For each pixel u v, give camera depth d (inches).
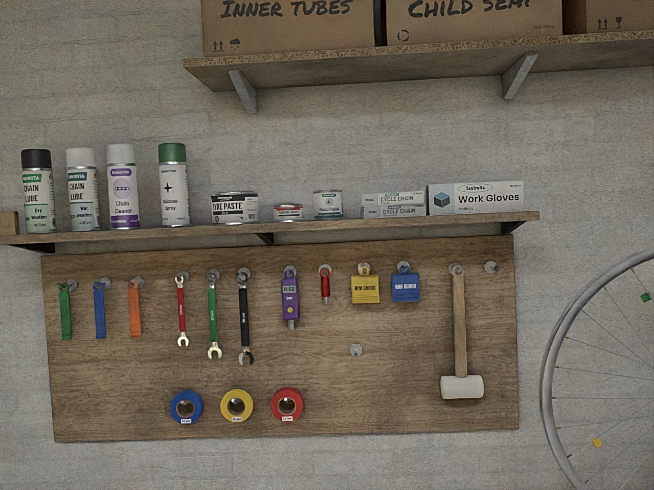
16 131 62.28
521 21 49.94
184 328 60.17
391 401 61.13
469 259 59.87
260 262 60.97
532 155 59.72
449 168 60.21
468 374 60.55
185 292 61.56
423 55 50.25
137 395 62.47
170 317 61.80
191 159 61.51
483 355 60.36
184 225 56.31
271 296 61.12
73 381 62.74
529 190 59.93
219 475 63.34
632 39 48.42
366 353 60.97
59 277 62.16
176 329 61.84
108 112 61.66
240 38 50.43
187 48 60.85
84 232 52.90
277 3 50.21
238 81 53.63
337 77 56.98
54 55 61.60
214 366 61.86
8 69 61.93
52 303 62.36
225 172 61.40
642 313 60.08
